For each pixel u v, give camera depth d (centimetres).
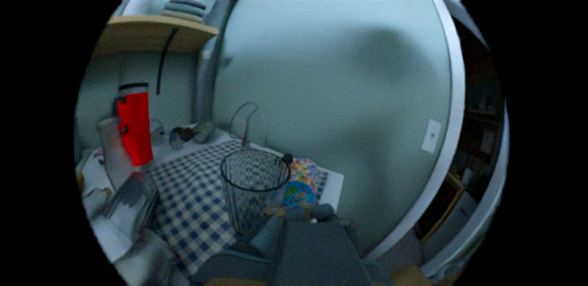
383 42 26.6
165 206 11.0
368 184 40.1
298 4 34.8
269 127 55.1
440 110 21.4
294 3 35.3
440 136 22.9
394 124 32.3
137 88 9.9
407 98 28.0
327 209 8.8
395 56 26.2
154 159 18.6
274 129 54.1
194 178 18.8
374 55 29.9
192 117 59.1
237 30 52.6
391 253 63.8
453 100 15.9
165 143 28.7
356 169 41.5
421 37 17.1
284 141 53.1
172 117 52.1
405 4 13.4
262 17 43.9
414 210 29.4
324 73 39.7
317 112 44.1
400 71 26.9
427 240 49.8
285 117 50.5
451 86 15.4
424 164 27.9
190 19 22.9
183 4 15.4
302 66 42.5
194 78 52.1
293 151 52.1
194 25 22.7
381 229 39.1
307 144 48.6
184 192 15.4
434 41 13.9
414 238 69.4
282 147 54.2
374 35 27.2
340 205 47.0
